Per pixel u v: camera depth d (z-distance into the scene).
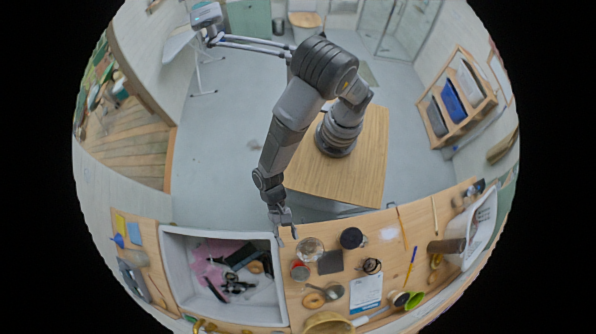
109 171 0.665
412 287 0.513
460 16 0.801
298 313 0.498
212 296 0.678
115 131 1.789
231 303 0.665
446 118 1.469
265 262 0.756
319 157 0.860
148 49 1.039
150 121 1.856
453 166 1.729
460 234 0.458
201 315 0.446
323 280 0.569
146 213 1.038
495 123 0.868
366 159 0.862
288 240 0.635
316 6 2.044
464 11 0.616
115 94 1.803
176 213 1.465
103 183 0.570
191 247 0.797
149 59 1.102
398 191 1.621
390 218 0.668
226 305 0.625
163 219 1.275
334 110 0.660
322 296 0.530
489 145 1.017
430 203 0.686
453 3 0.748
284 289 0.551
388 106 2.008
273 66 2.181
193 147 1.741
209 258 0.781
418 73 2.280
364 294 0.526
